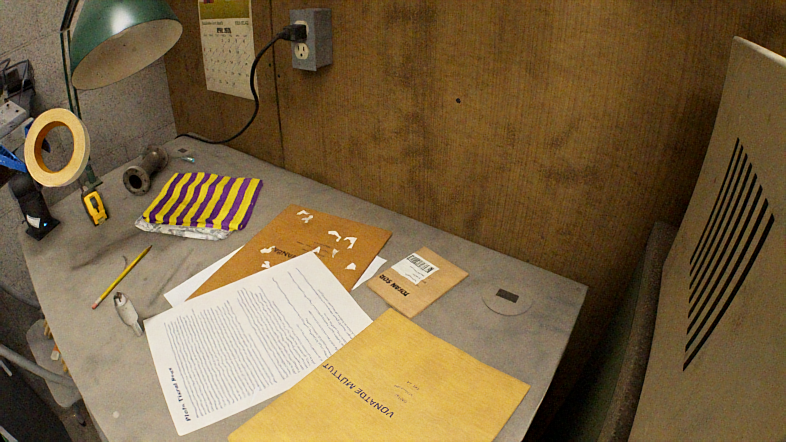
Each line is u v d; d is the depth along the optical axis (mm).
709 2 326
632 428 223
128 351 449
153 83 1047
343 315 539
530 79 517
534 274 614
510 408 408
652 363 259
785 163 119
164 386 413
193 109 1052
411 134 673
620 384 298
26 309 801
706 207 258
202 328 500
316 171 853
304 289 574
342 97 719
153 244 650
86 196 664
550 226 601
